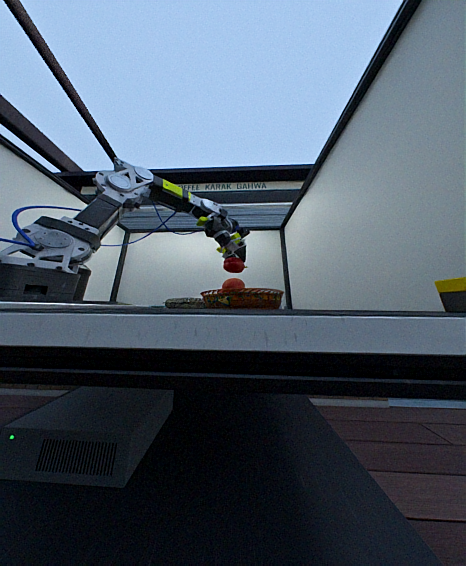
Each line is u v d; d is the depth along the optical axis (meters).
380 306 0.402
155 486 0.388
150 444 0.505
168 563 0.271
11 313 0.089
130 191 0.342
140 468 0.431
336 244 0.577
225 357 0.085
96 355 0.089
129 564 0.270
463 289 0.165
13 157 0.629
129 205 0.362
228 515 0.335
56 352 0.091
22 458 0.412
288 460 0.457
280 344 0.076
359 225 0.470
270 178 1.467
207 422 0.607
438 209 0.287
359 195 0.470
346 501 0.361
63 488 0.382
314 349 0.075
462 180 0.257
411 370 0.085
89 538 0.300
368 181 0.438
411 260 0.331
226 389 0.081
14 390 1.075
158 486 0.388
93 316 0.085
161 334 0.081
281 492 0.377
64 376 0.087
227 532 0.309
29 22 1.229
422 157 0.311
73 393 0.605
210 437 0.537
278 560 0.275
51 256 0.243
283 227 1.188
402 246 0.349
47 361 0.096
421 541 0.299
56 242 0.245
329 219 0.620
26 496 0.366
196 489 0.382
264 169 1.377
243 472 0.423
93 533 0.307
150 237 1.271
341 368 0.087
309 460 0.458
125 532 0.308
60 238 0.249
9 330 0.086
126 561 0.273
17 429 0.431
